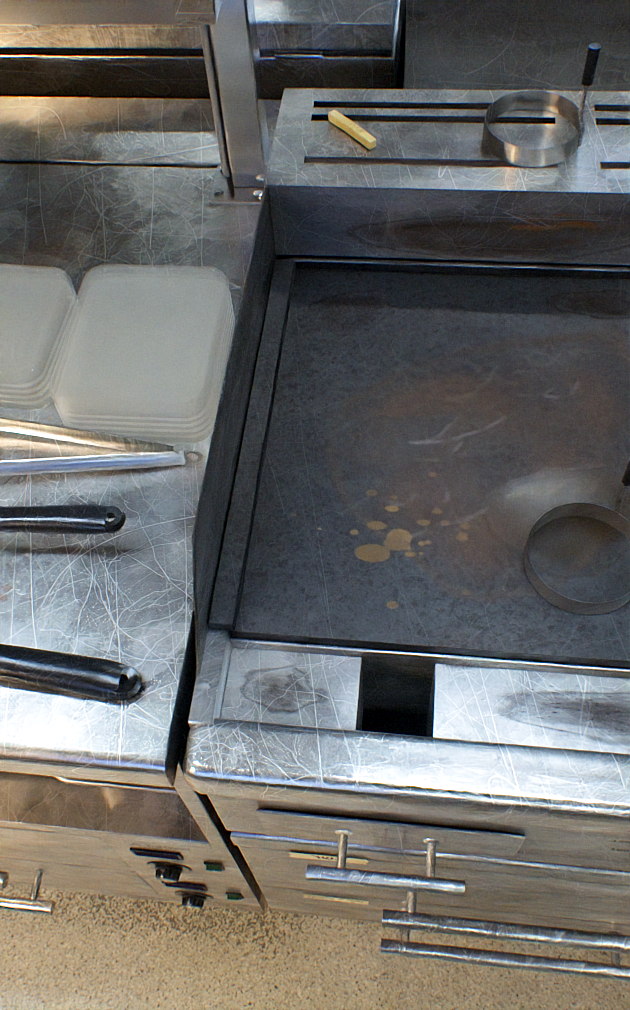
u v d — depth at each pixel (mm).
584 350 887
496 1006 1369
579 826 673
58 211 1048
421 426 848
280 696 738
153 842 993
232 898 1201
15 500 828
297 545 785
